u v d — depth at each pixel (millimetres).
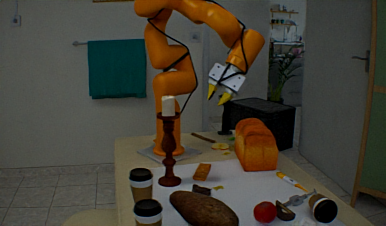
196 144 1450
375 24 1807
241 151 1208
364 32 2091
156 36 1245
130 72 2559
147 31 1253
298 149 3313
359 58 2089
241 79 1003
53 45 2444
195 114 2865
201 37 2710
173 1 1111
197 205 796
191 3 1118
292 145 3371
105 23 2502
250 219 869
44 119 2568
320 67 2742
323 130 2744
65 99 2572
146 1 1153
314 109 2888
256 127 1195
